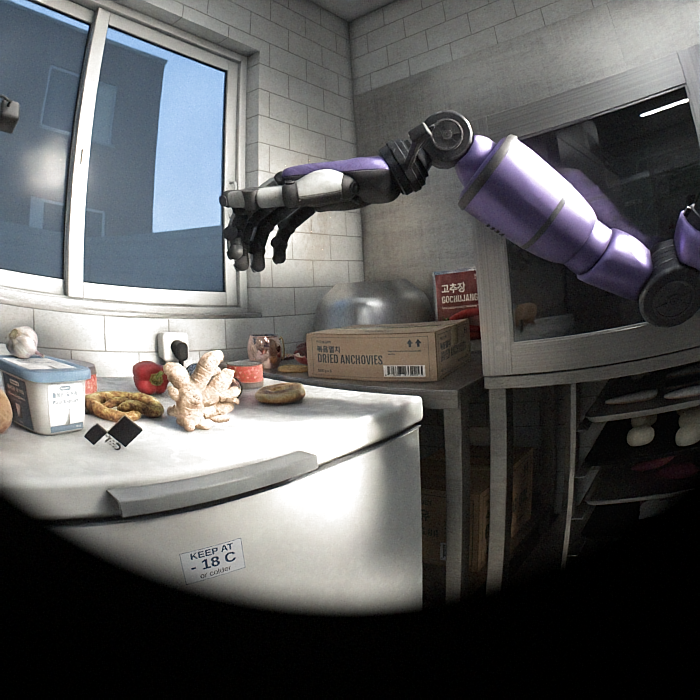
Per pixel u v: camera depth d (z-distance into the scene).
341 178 0.718
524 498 0.930
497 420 0.771
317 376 1.020
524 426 1.234
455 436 0.759
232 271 1.496
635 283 0.586
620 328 0.687
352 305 1.336
